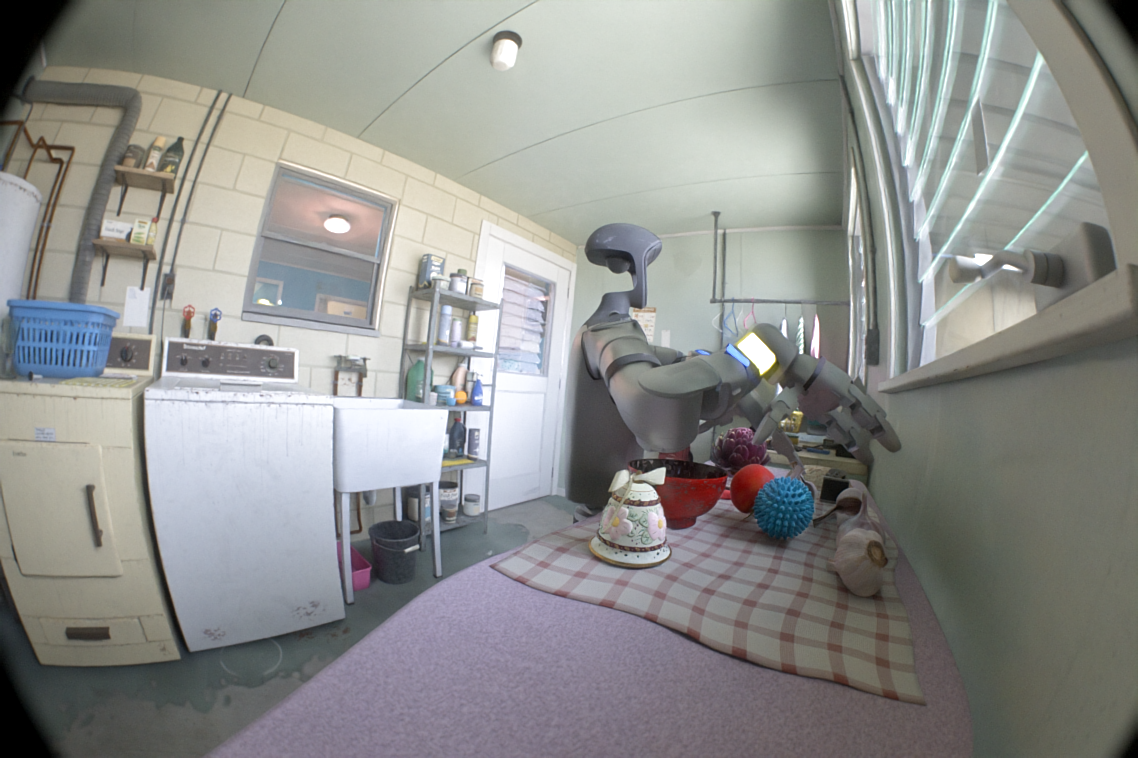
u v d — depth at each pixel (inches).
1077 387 3.89
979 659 5.54
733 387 14.43
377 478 56.77
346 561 52.21
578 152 75.21
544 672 6.77
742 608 9.55
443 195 87.94
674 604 9.85
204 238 43.50
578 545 13.63
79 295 21.64
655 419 13.32
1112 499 2.16
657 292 119.08
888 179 27.12
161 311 38.59
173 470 27.21
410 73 47.81
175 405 27.61
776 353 16.67
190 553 28.01
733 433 28.16
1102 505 2.46
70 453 13.89
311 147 57.35
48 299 16.35
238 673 27.38
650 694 6.25
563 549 13.19
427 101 56.31
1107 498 2.33
